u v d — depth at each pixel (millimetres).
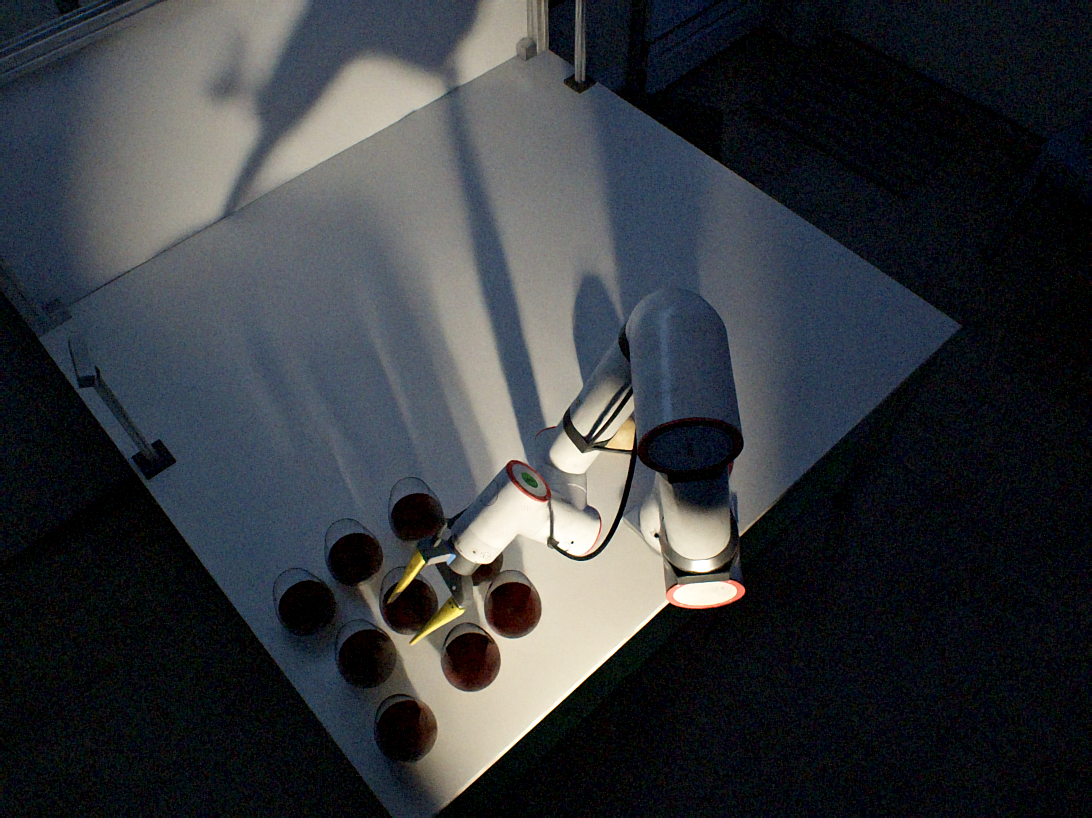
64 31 1489
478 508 1275
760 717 2154
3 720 2164
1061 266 2948
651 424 963
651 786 2070
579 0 2066
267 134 1957
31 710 2177
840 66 3546
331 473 1648
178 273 1926
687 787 2068
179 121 1789
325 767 2100
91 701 2189
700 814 2035
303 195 2054
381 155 2126
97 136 1689
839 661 2228
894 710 2159
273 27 1801
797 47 3617
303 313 1859
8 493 2144
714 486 1105
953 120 3361
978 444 2572
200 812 2046
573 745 2123
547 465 1366
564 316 1847
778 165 3228
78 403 2131
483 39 2220
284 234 1986
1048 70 3124
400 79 2119
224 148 1903
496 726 1394
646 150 2126
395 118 2186
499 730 1391
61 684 2213
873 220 3071
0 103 1528
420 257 1943
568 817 2035
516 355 1793
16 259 1731
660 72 3302
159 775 2092
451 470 1649
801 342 1804
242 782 2083
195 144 1848
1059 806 2031
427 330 1831
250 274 1921
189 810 2049
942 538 2409
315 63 1926
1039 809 2029
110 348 1814
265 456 1669
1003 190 3149
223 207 1999
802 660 2230
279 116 1948
